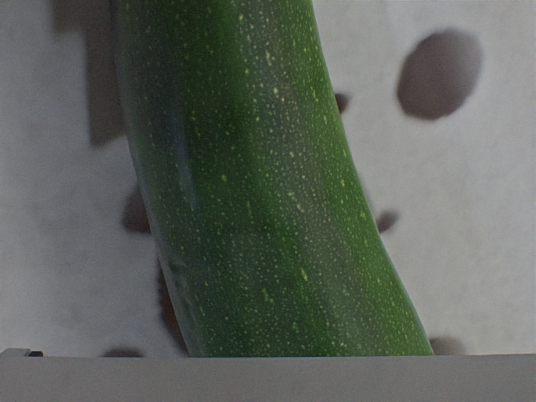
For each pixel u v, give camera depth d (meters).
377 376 0.104
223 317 0.192
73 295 0.214
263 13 0.174
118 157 0.210
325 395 0.100
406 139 0.240
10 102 0.197
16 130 0.199
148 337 0.224
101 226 0.213
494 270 0.263
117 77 0.190
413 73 0.235
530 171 0.260
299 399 0.099
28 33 0.195
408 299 0.206
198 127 0.178
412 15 0.232
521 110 0.253
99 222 0.212
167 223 0.189
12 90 0.197
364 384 0.102
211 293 0.191
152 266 0.220
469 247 0.257
